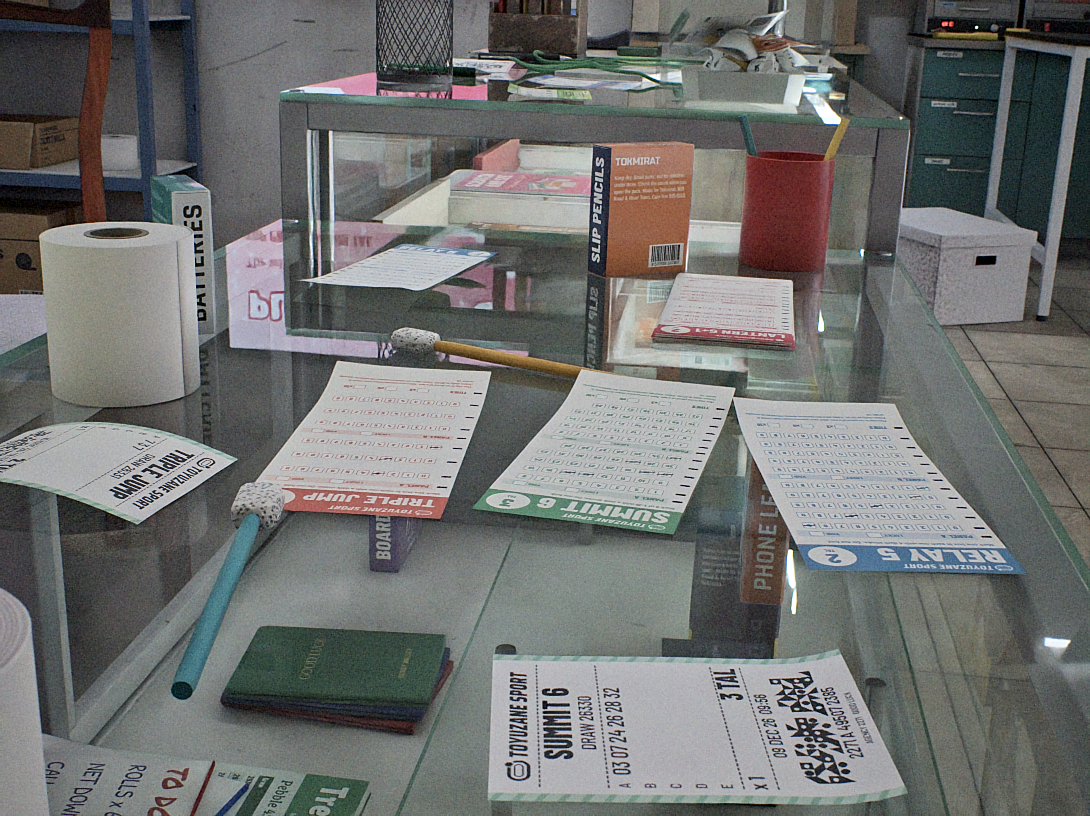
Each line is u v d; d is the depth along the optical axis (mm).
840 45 5393
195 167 3615
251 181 3651
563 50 1842
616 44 2243
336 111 1164
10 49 3631
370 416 651
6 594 273
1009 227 4422
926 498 568
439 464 589
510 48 1851
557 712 390
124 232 675
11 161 3374
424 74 1379
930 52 5396
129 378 650
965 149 5489
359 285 917
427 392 685
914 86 5629
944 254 4258
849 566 497
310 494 549
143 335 647
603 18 3402
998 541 525
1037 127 5426
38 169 3389
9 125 3379
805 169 1007
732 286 950
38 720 264
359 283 932
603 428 645
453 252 1060
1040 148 5448
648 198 989
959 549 516
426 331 769
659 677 412
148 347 650
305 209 1194
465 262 1023
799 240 1023
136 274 637
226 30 3538
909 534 529
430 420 647
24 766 254
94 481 536
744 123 1024
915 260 4375
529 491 560
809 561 501
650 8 3319
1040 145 5445
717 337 807
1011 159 5478
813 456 615
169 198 770
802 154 1065
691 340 809
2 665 245
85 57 3610
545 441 623
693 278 973
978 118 5446
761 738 380
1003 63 5371
